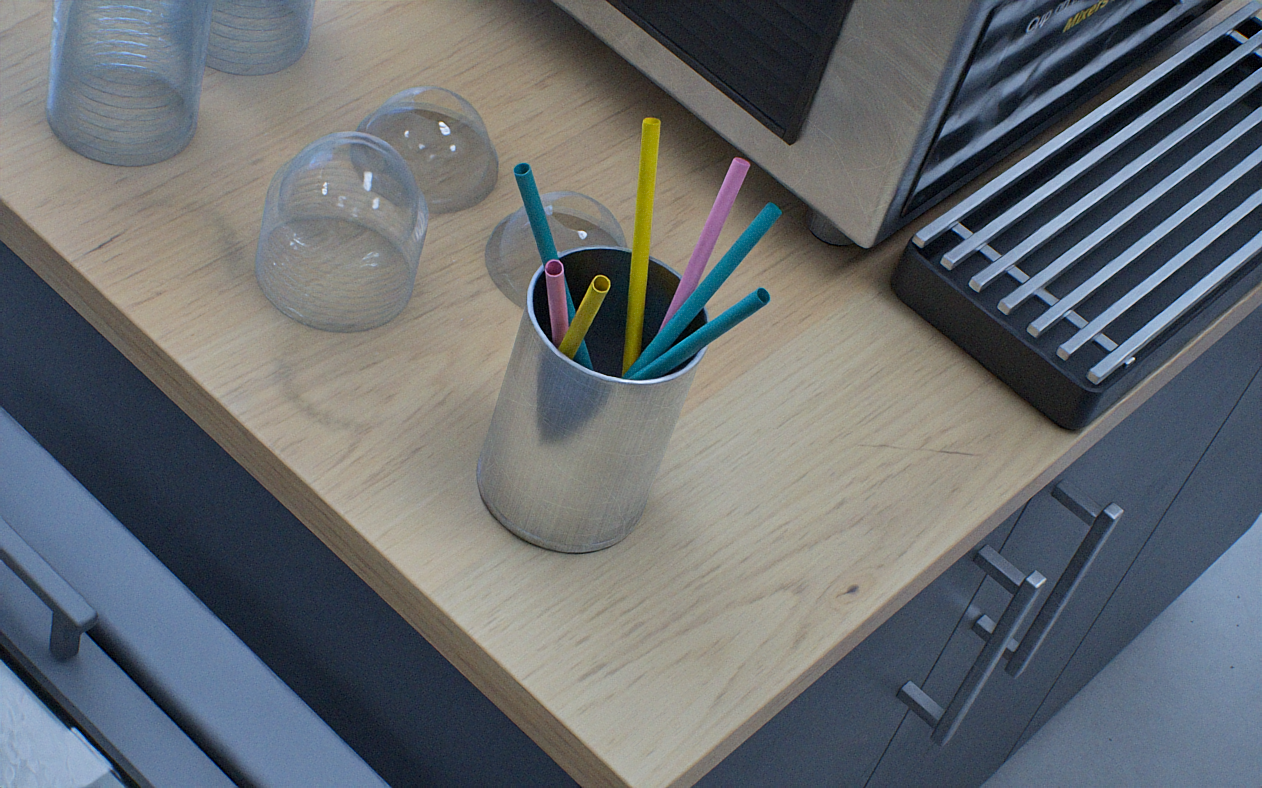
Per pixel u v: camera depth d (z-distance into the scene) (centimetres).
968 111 123.1
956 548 119.8
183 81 127.9
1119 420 131.1
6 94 124.1
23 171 120.7
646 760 105.9
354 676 119.2
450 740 115.7
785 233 131.2
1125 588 196.3
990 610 152.7
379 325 119.5
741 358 124.0
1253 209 134.8
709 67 127.6
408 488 113.0
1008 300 124.7
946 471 122.1
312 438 113.6
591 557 112.8
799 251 130.5
